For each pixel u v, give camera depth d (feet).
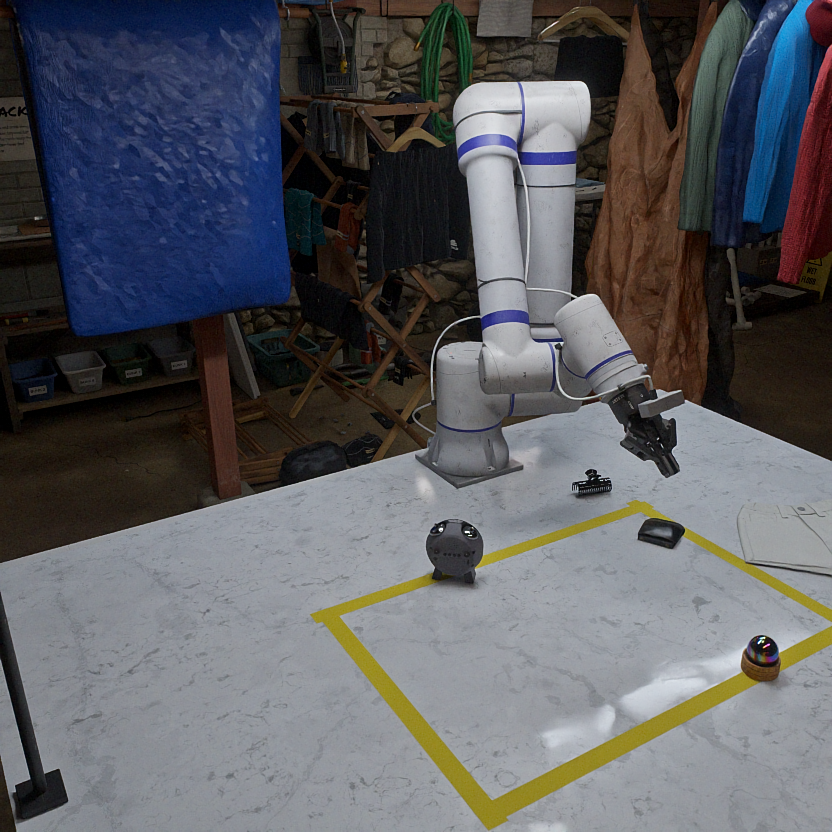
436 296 11.769
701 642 4.998
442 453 6.872
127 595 5.490
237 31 8.124
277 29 8.350
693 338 11.032
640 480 6.838
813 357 16.674
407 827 3.845
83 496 11.876
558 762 4.181
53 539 10.851
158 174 8.127
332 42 14.945
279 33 8.376
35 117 7.570
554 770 4.135
